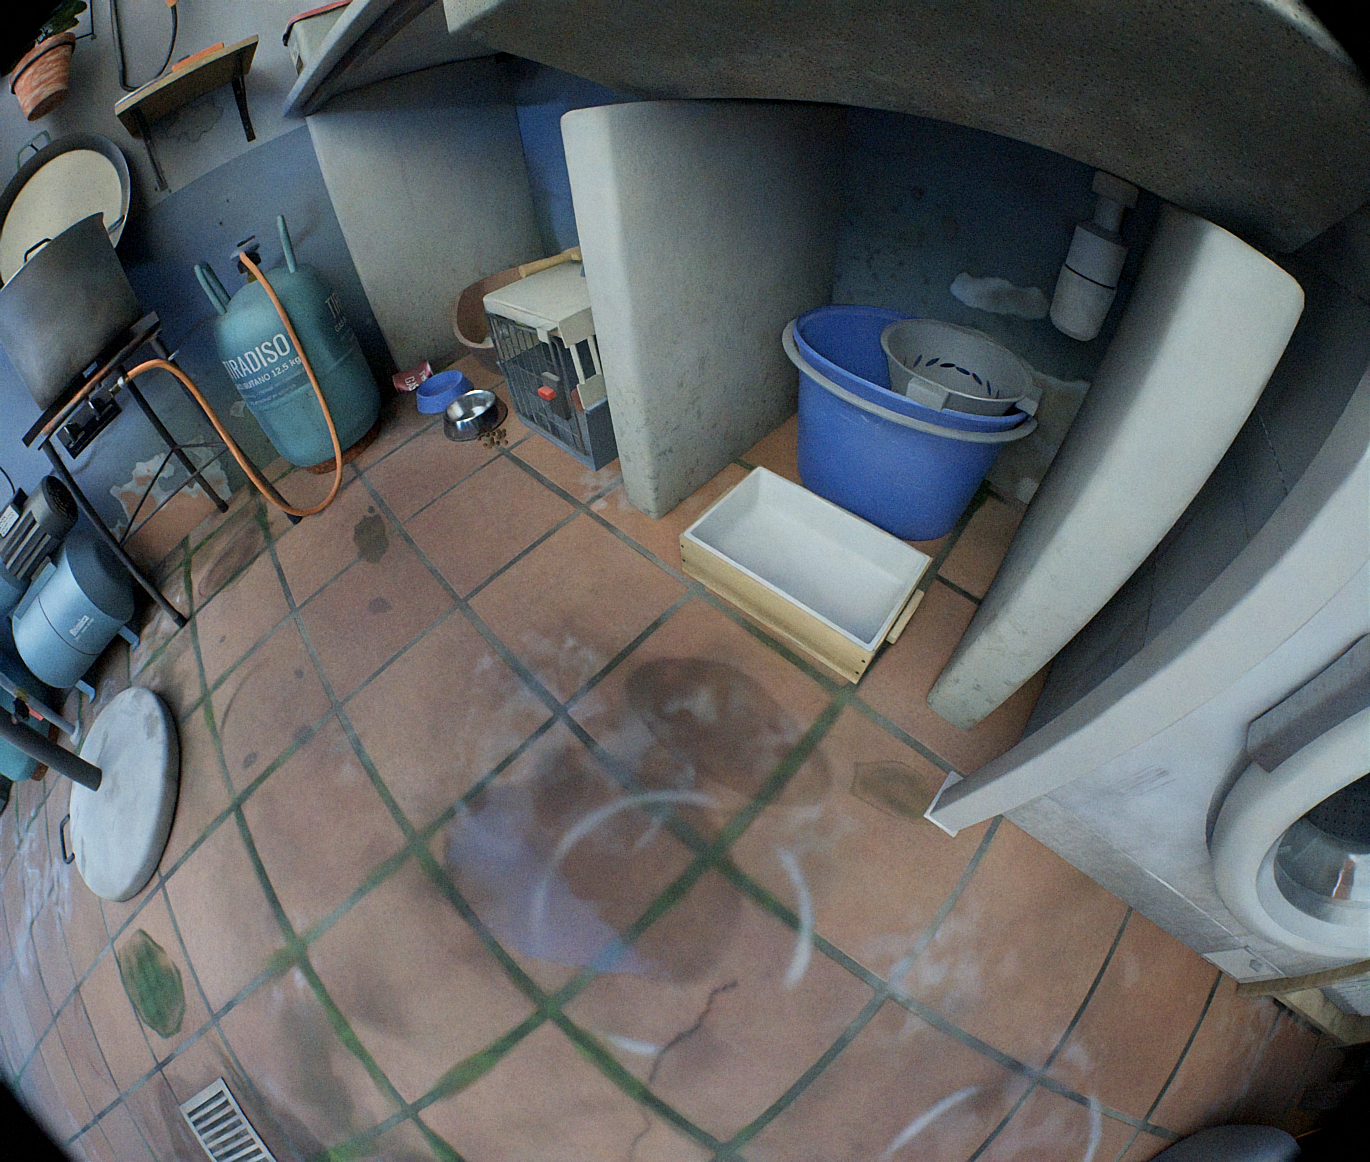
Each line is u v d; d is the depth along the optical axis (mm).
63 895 324
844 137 564
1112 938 360
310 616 734
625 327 531
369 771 571
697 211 486
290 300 679
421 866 496
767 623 671
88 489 622
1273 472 183
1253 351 132
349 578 780
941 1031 348
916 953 411
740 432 836
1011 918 413
